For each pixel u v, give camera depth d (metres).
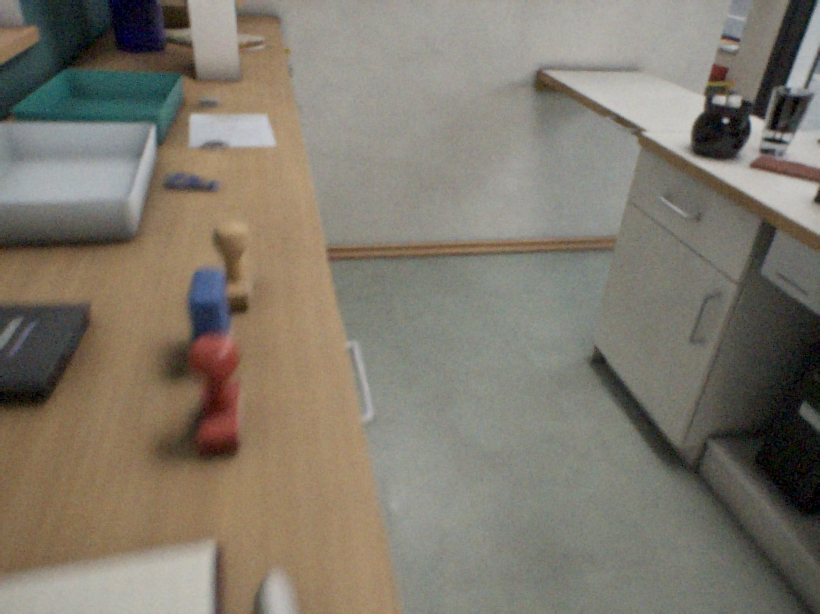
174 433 0.437
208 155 0.924
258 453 0.426
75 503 0.383
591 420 1.865
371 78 2.302
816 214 1.264
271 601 0.323
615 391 1.991
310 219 0.756
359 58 2.259
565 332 2.265
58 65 1.287
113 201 0.644
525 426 1.824
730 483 1.596
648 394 1.762
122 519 0.375
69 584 0.326
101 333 0.532
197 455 0.421
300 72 2.244
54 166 0.839
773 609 1.380
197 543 0.364
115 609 0.316
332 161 2.432
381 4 2.183
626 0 2.341
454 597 1.351
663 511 1.589
